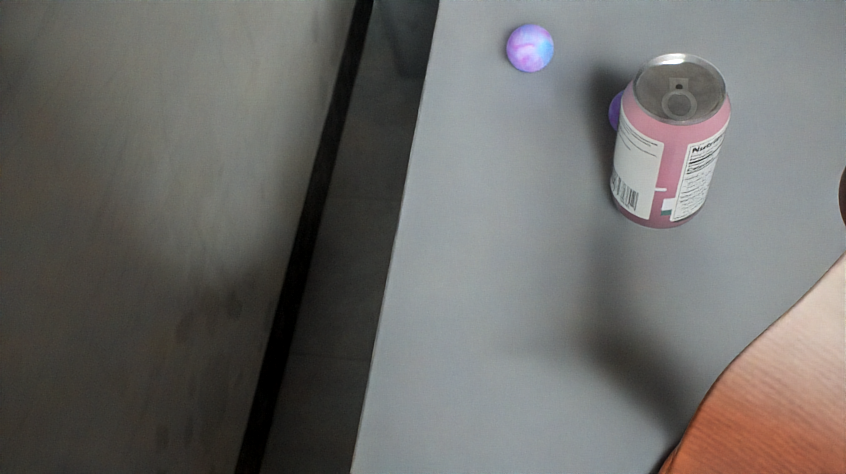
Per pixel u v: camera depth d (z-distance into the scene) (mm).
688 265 607
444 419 564
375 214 1562
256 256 1259
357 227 1551
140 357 929
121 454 903
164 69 935
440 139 685
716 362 568
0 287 688
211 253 1097
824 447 359
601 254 618
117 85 842
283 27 1302
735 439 367
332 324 1454
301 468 1330
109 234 847
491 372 579
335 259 1520
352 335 1440
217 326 1133
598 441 548
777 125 663
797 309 370
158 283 958
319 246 1537
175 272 998
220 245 1123
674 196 580
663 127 535
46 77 728
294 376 1411
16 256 705
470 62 724
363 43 1777
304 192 1466
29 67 704
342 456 1334
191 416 1072
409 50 1653
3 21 668
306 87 1435
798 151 649
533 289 608
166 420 1003
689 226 624
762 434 366
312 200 1501
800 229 614
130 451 922
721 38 714
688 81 547
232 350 1192
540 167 662
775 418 366
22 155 704
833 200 624
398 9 1566
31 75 708
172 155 969
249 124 1193
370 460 555
